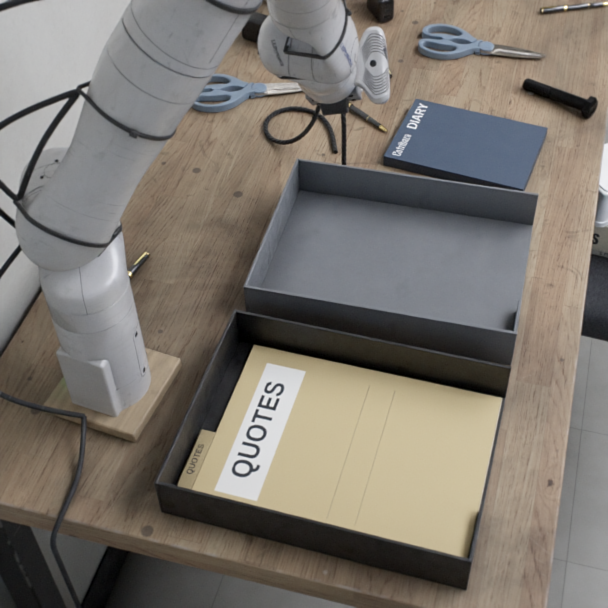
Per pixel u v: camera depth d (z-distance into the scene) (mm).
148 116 874
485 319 1284
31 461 1161
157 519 1105
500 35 1727
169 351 1267
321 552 1069
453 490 1105
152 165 1516
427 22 1761
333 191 1448
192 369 1247
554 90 1581
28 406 1125
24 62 1229
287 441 1155
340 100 1234
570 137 1535
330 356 1238
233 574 1092
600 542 1896
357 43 1059
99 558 1780
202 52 837
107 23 1431
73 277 1051
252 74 1669
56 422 1197
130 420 1176
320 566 1061
